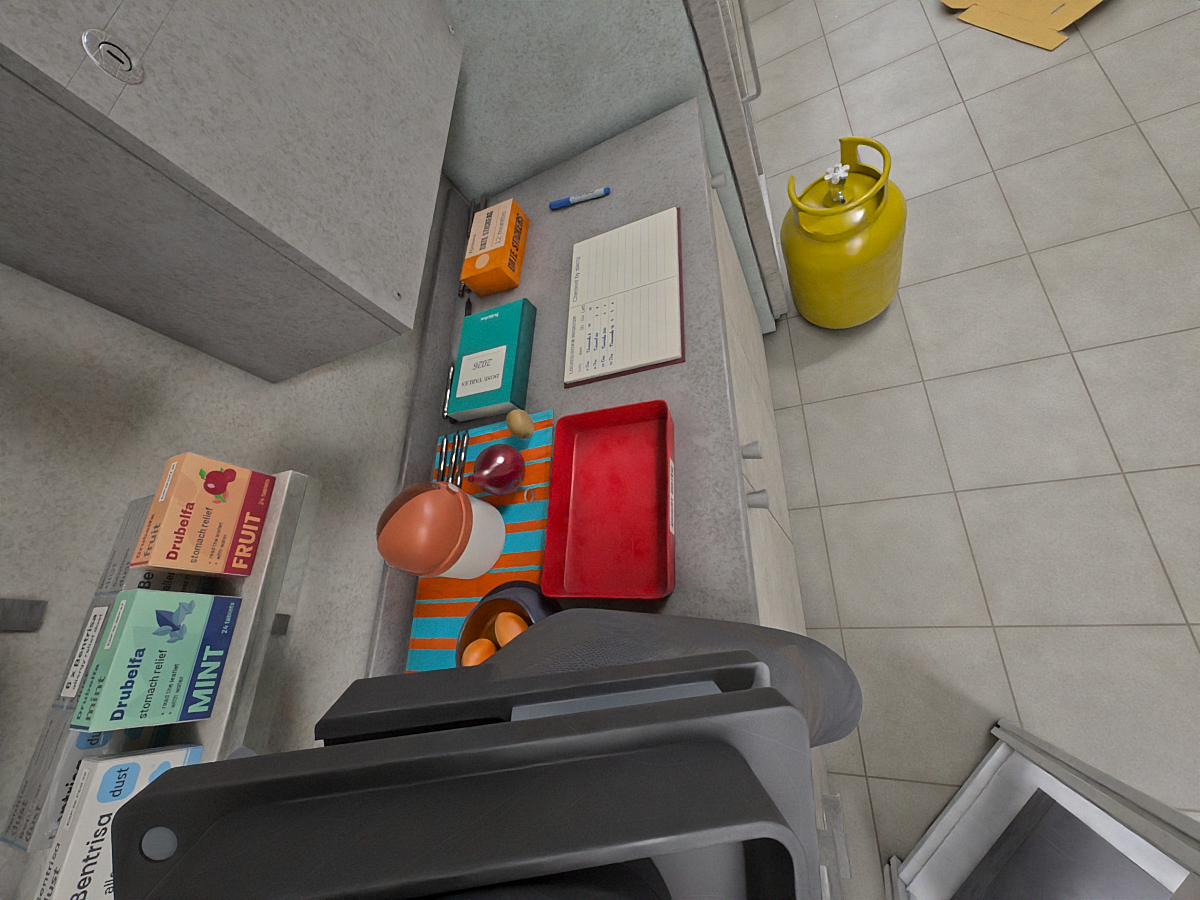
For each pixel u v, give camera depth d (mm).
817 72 1968
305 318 537
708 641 286
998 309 1365
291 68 473
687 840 60
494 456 724
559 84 920
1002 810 929
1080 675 1047
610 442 727
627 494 683
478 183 1118
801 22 2107
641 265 808
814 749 984
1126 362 1194
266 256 452
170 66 375
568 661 183
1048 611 1105
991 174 1504
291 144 459
